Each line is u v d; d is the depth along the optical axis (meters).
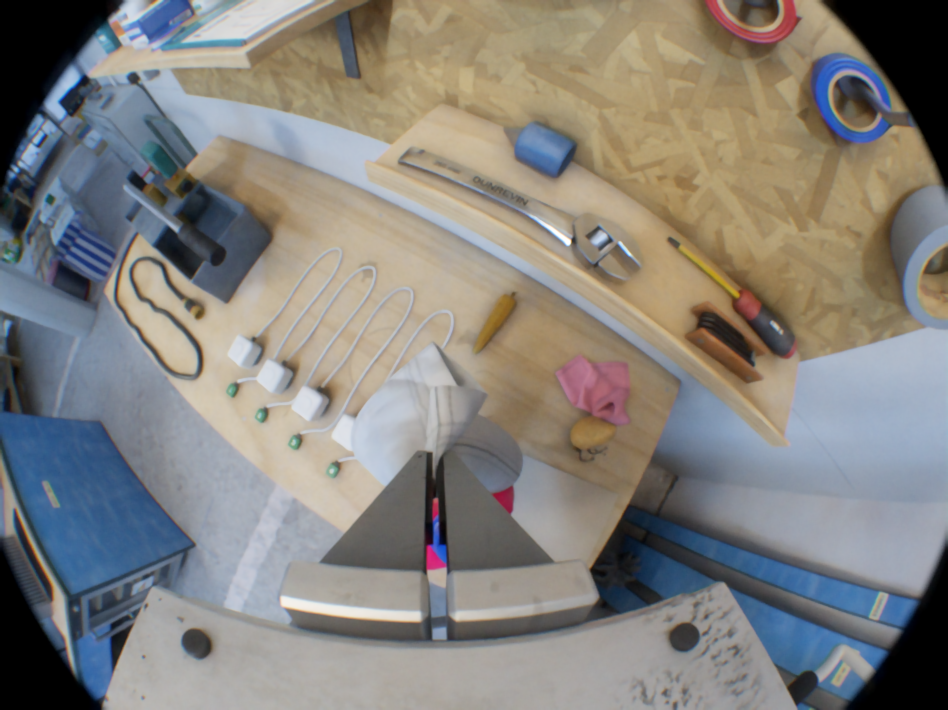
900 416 0.200
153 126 0.559
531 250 0.274
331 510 0.519
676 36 0.122
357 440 0.198
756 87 0.116
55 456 0.616
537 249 0.268
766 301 0.288
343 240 0.601
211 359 0.538
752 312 0.275
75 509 0.569
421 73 0.272
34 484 0.404
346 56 0.268
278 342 0.558
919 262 0.066
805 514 0.594
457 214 0.281
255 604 1.107
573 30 0.162
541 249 0.267
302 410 0.488
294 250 0.589
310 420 0.492
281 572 1.162
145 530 0.890
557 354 0.601
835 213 0.142
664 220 0.303
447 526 0.075
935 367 0.111
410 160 0.276
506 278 0.616
